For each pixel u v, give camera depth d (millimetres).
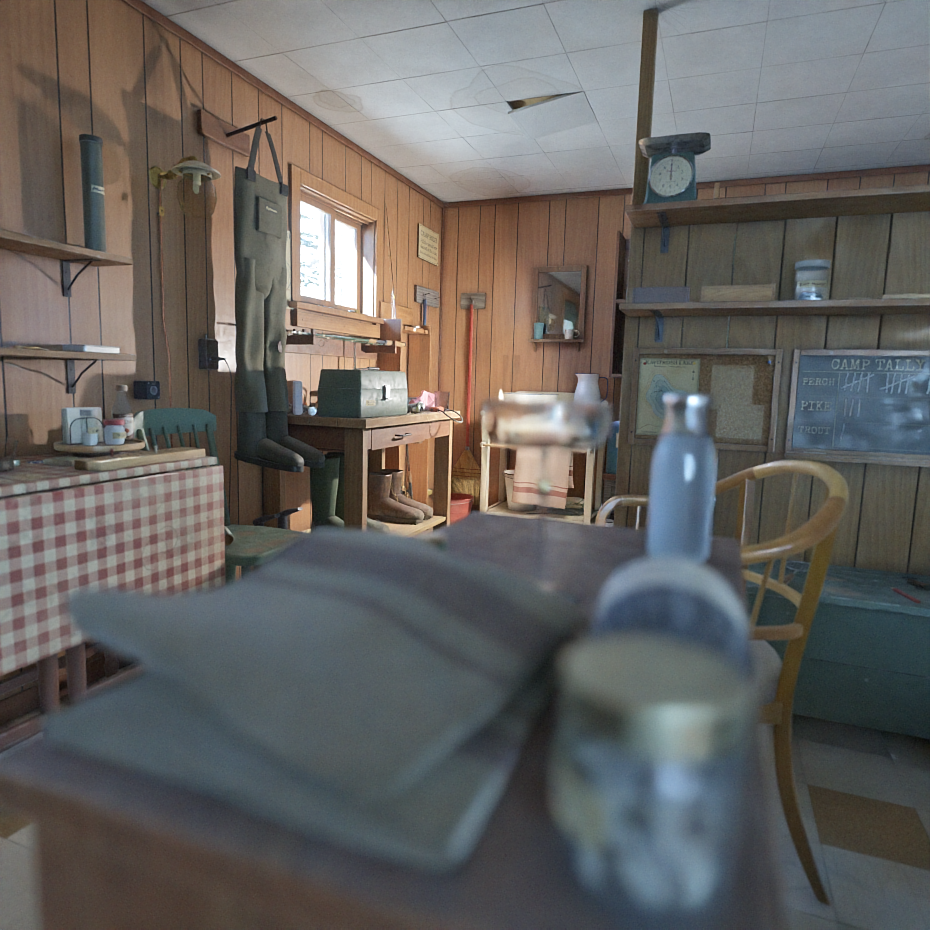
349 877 238
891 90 2535
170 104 2202
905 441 1894
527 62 2390
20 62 1736
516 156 3392
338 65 2453
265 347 2470
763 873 245
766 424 2024
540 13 2070
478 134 3104
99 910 300
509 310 4238
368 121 2983
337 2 2041
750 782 302
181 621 320
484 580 404
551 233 4086
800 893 1283
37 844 311
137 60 2070
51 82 1817
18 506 1345
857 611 1705
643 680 230
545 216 4089
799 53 2274
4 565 1327
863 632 1705
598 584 593
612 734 214
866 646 1706
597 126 2969
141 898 288
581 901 230
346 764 263
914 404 1876
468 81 2556
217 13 2122
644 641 264
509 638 369
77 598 327
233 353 2572
